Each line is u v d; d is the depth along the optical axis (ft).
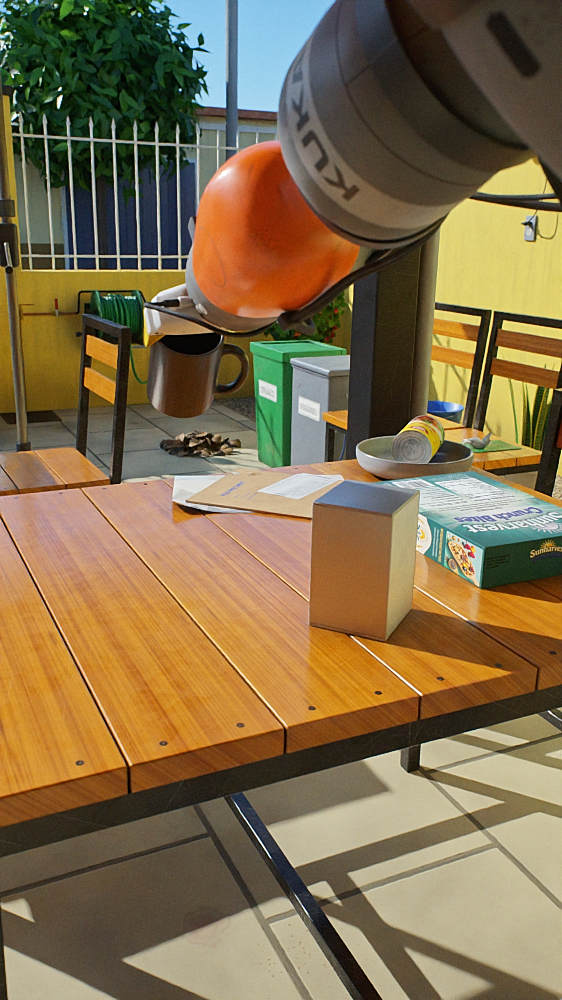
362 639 3.103
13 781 2.286
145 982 4.569
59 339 17.907
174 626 3.175
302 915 4.326
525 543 3.585
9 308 10.505
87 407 9.138
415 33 1.478
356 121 1.562
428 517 3.854
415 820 5.834
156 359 3.164
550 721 6.160
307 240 2.102
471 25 1.087
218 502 4.554
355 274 2.198
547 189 13.630
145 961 4.695
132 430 16.610
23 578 3.576
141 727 2.538
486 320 10.331
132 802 2.414
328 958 4.097
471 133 1.518
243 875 5.315
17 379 10.753
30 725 2.538
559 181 1.751
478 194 2.283
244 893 5.174
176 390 3.220
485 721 2.916
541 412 11.972
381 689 2.769
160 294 2.834
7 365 17.621
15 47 43.542
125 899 5.115
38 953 4.738
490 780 6.273
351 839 5.642
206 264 2.320
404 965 4.702
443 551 3.773
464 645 3.075
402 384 6.666
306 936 4.875
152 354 3.182
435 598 3.461
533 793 6.142
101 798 2.351
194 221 2.789
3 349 17.503
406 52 1.459
